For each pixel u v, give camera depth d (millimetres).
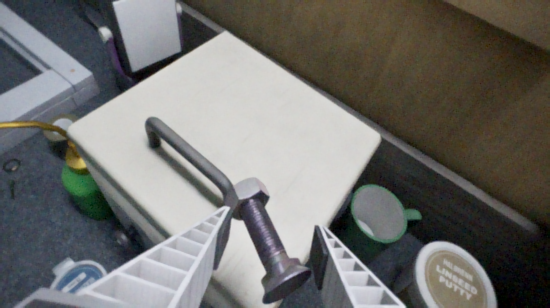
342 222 433
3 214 422
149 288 76
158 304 76
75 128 285
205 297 309
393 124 428
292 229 261
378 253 416
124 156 276
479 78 329
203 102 328
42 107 488
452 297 358
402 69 375
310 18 410
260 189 153
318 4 392
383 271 460
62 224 427
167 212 252
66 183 384
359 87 427
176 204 258
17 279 381
